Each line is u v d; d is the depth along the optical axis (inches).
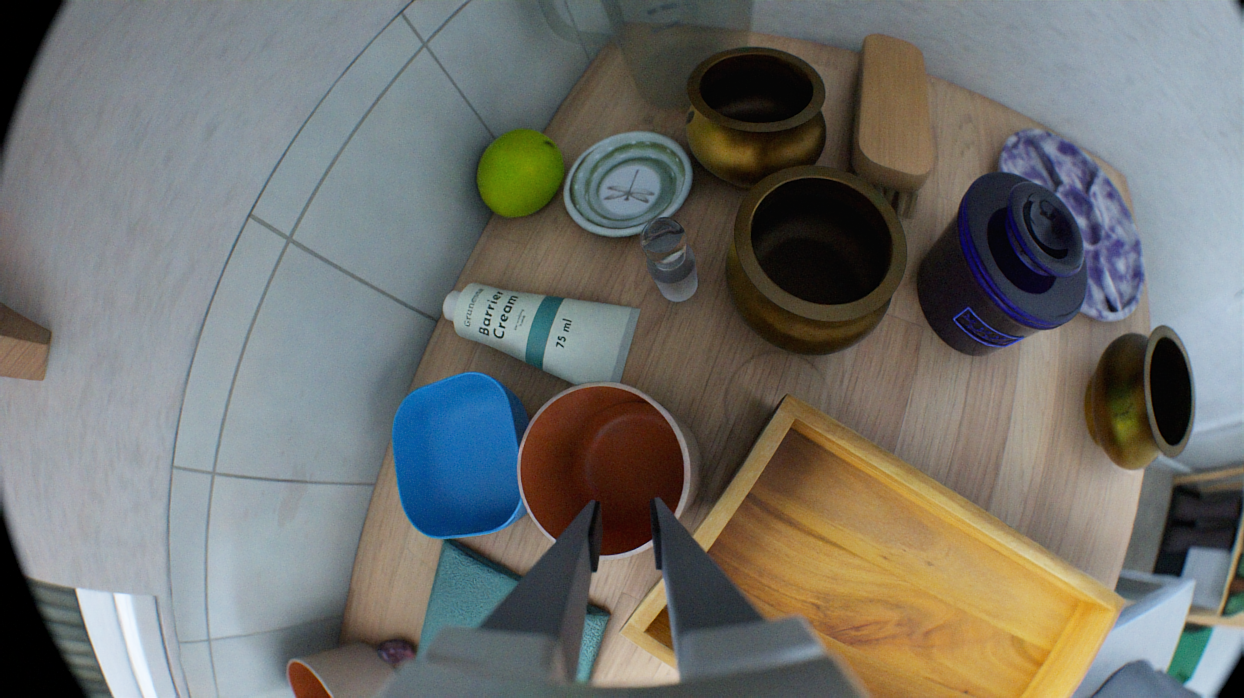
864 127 9.03
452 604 8.89
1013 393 8.06
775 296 7.17
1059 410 7.51
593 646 8.09
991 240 6.22
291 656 7.04
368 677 7.51
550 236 12.15
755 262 7.44
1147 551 22.09
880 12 10.34
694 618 2.59
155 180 3.20
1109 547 5.61
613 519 9.18
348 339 8.98
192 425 4.83
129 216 2.82
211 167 4.37
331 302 8.19
